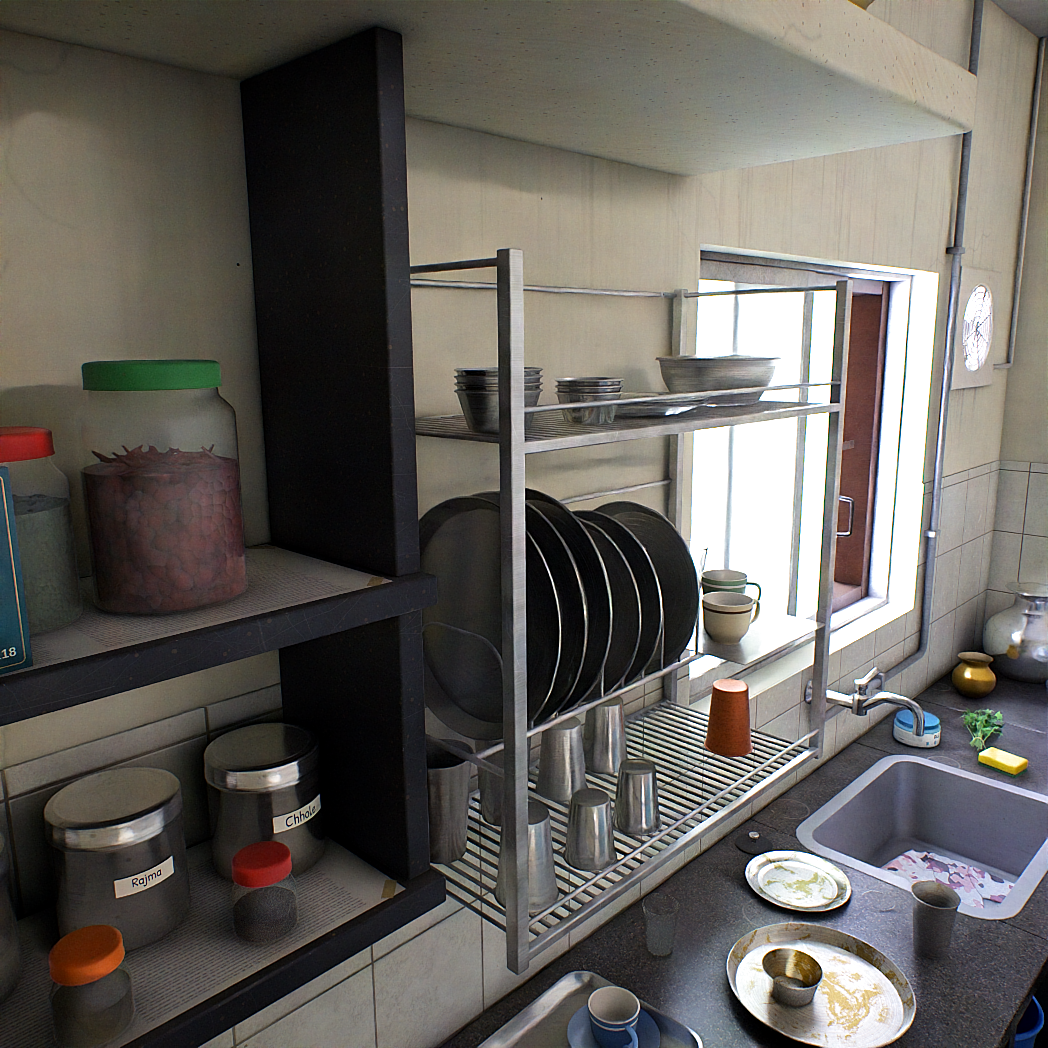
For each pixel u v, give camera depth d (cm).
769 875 171.9
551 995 138.9
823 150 126.3
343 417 86.2
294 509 95.1
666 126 111.3
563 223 127.7
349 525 88.2
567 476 135.8
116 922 79.4
